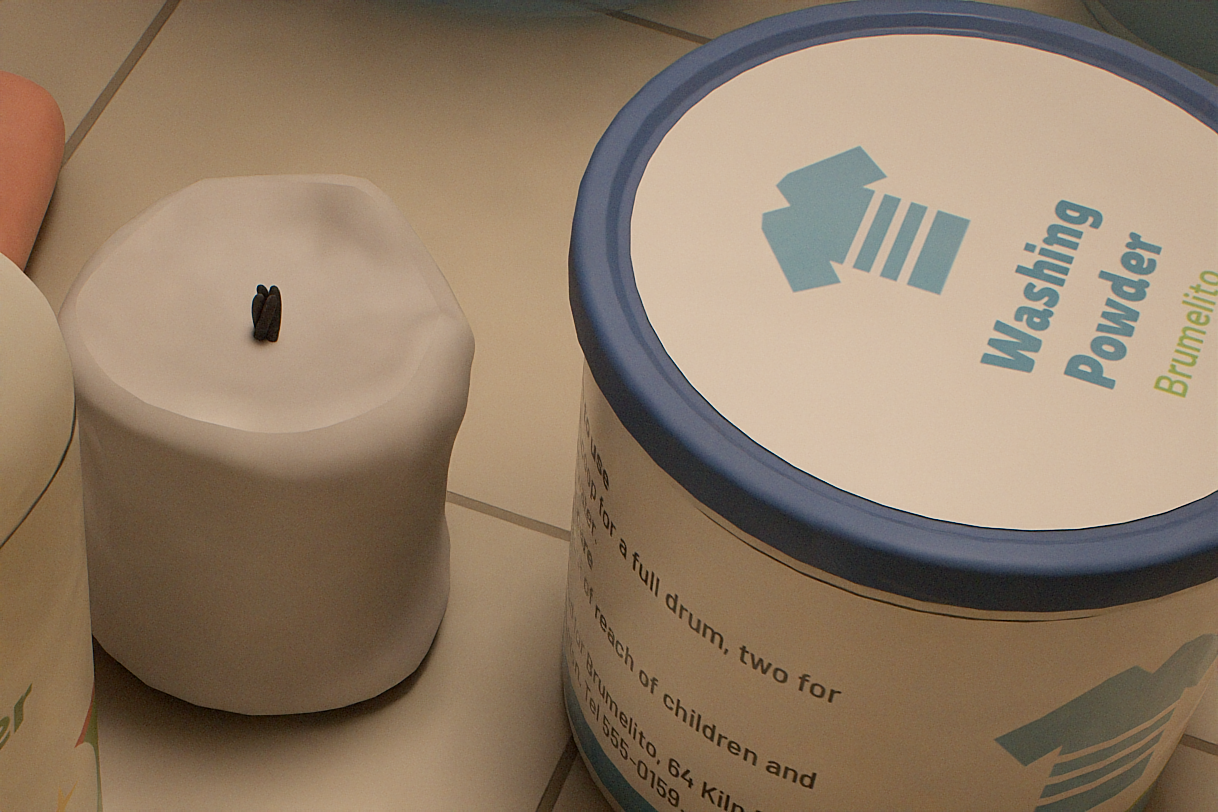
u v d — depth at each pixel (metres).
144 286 0.503
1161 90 0.493
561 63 0.653
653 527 0.462
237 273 0.510
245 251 0.512
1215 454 0.443
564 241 0.619
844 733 0.468
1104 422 0.445
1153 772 0.509
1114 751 0.483
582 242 0.457
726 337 0.449
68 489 0.401
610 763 0.521
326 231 0.514
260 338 0.503
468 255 0.614
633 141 0.472
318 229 0.515
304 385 0.495
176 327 0.497
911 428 0.441
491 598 0.559
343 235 0.513
